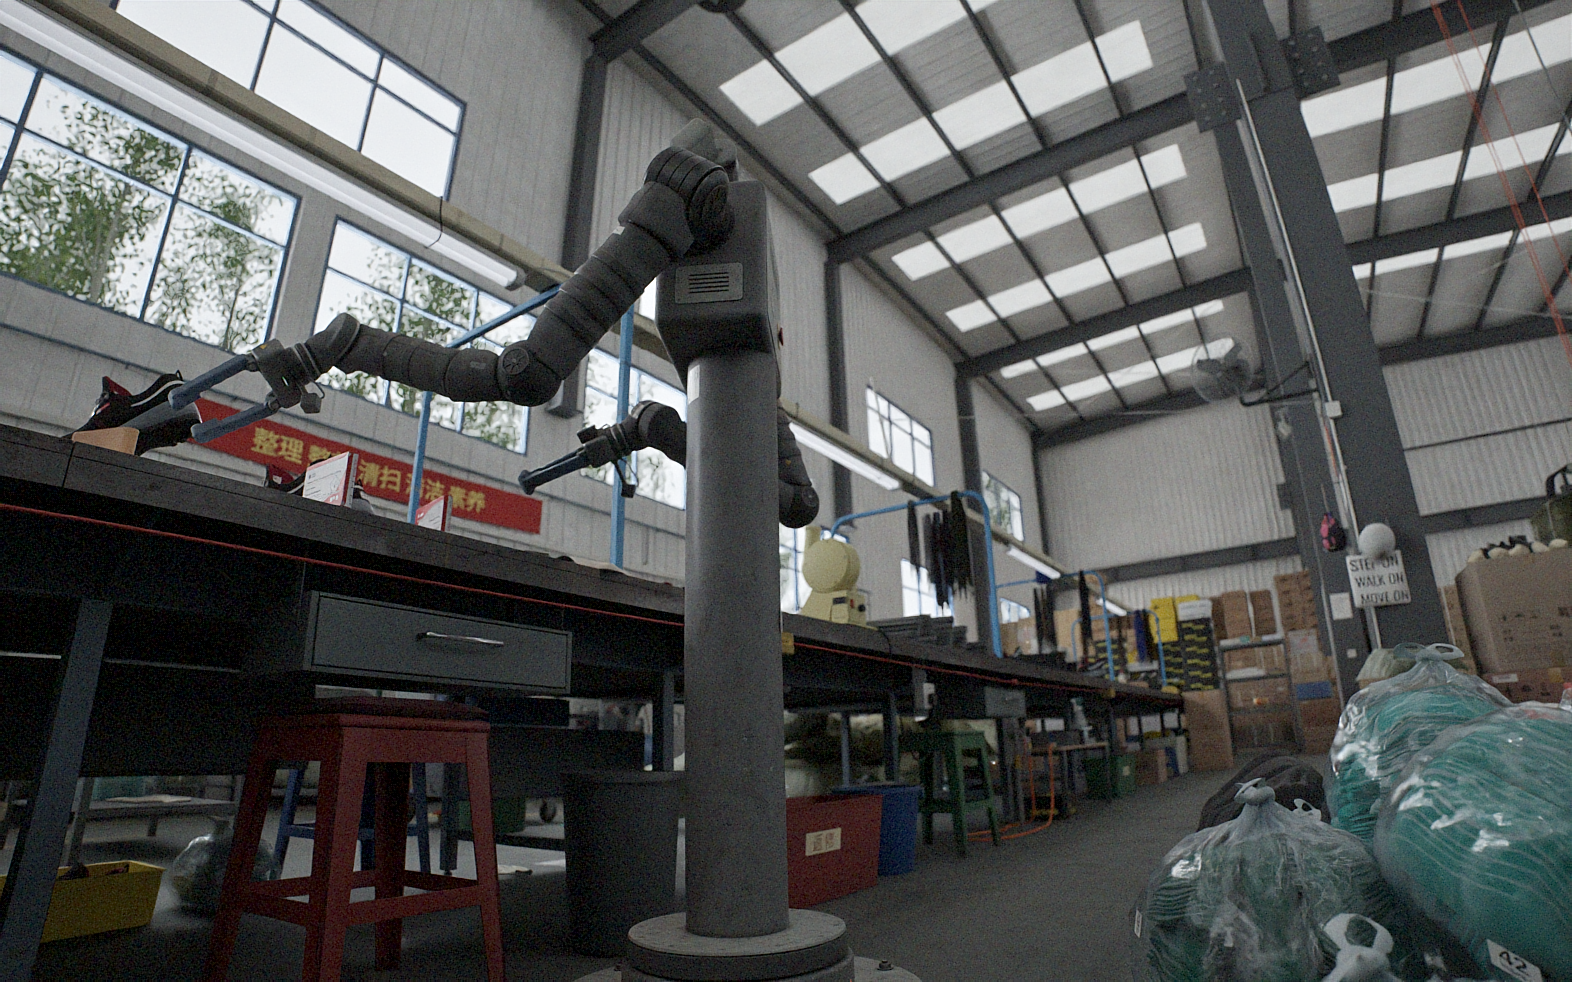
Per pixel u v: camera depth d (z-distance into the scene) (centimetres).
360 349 117.3
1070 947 142.5
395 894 138.4
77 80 514.4
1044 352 1847.4
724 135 1223.5
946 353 1942.6
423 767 234.3
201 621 140.0
